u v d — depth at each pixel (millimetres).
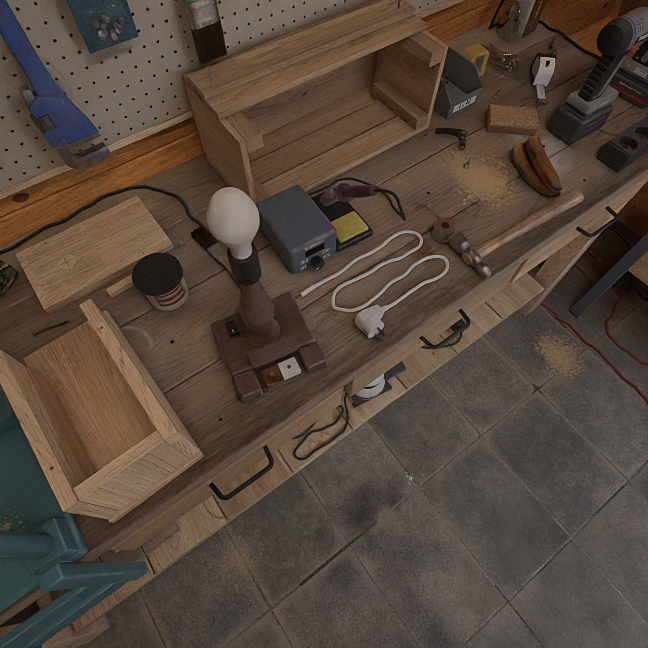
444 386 1657
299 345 727
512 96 1082
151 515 650
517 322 1787
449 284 822
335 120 1020
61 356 730
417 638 1290
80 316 786
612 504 1465
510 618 1314
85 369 719
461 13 1155
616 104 1070
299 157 961
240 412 705
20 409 565
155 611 1318
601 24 1631
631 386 1662
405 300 805
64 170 804
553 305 1825
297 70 800
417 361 1467
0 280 777
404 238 873
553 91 1092
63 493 518
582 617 1316
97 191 904
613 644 1286
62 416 658
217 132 796
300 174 936
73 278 803
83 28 639
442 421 1594
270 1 806
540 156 894
